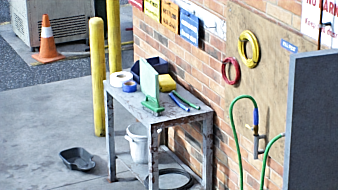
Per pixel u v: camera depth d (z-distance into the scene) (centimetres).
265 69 462.2
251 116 487.6
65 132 685.2
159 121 515.8
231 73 499.5
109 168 603.4
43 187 601.3
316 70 281.4
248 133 495.1
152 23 597.3
